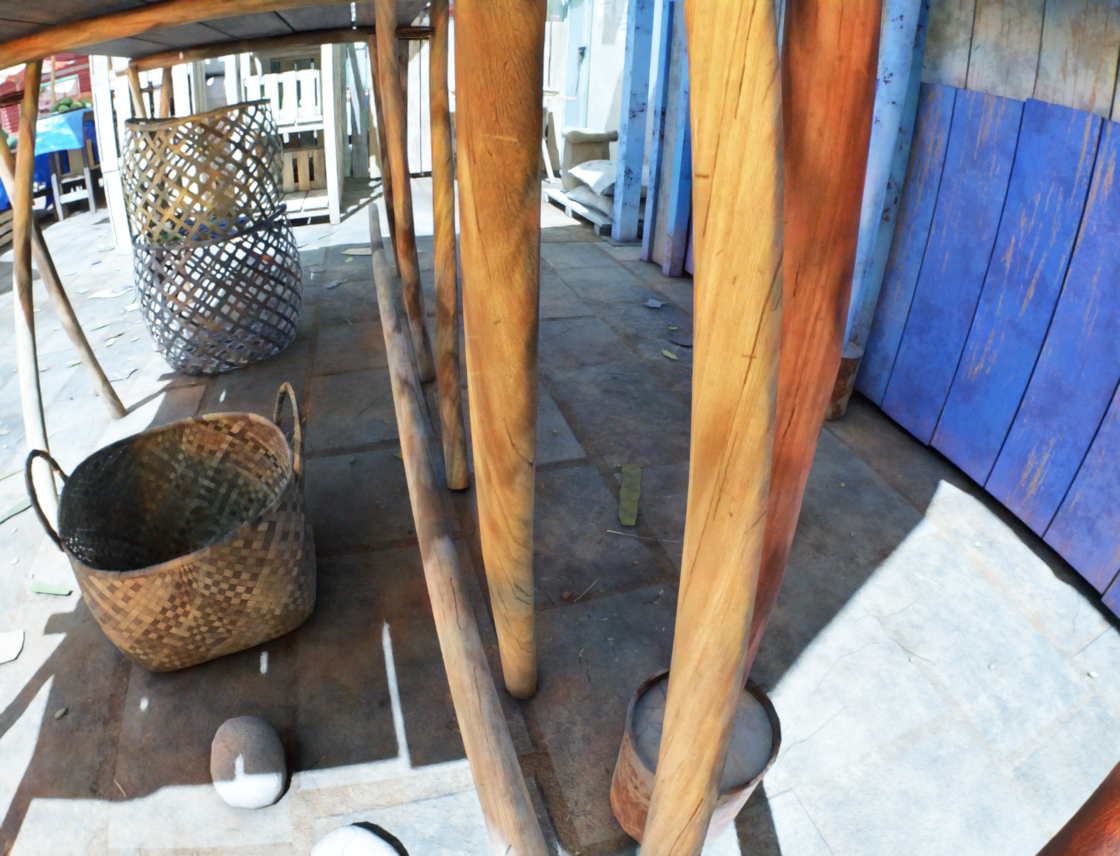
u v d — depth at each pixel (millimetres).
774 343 230
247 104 1179
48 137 3418
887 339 1354
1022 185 894
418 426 710
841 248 287
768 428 242
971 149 989
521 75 202
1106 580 824
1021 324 972
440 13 863
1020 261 944
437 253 992
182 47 1336
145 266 1258
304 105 2624
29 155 715
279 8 768
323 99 2578
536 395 345
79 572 597
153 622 627
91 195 3888
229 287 1323
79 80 7017
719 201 211
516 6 180
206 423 894
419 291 1262
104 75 2103
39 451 632
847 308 314
